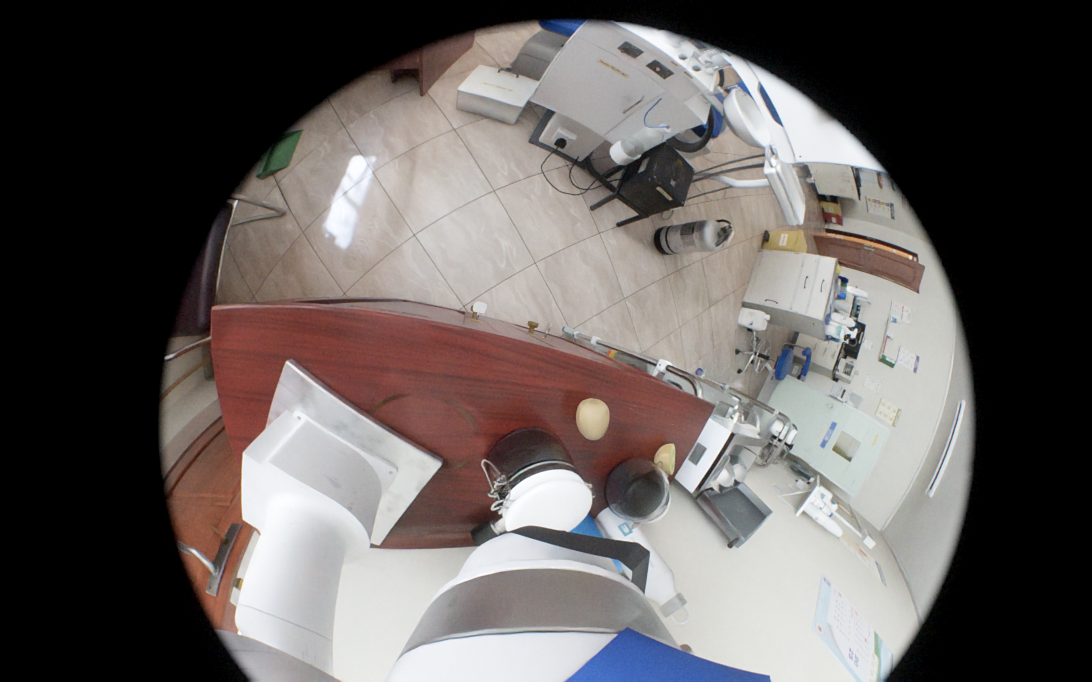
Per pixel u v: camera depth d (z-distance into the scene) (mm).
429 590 258
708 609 346
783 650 230
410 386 190
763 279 1402
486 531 298
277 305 90
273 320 93
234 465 208
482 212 715
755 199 1092
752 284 1524
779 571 479
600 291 1130
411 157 436
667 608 277
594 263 1034
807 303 1098
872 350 1546
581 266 1019
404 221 599
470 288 877
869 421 1188
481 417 239
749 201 1090
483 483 285
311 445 129
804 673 155
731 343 1848
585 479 368
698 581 416
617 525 406
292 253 394
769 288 1368
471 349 200
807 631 261
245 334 77
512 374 230
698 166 838
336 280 582
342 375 153
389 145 348
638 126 368
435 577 280
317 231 417
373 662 131
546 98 295
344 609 167
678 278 1268
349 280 614
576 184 770
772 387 2268
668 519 613
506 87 282
